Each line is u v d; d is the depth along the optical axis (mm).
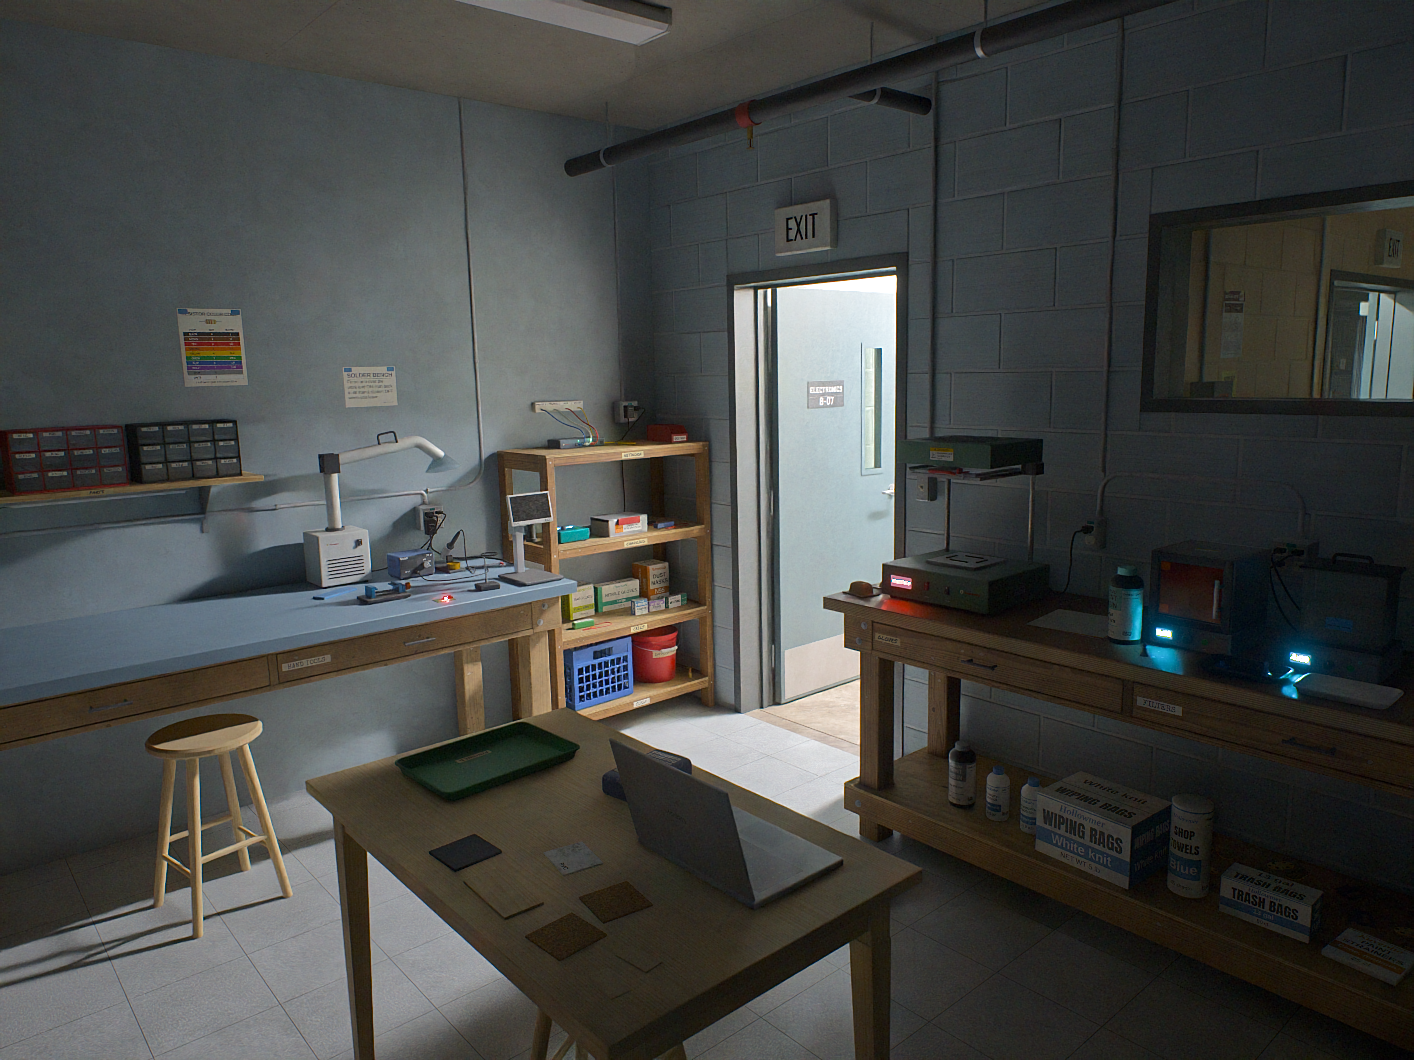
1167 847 2848
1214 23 2790
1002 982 2656
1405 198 2527
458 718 4350
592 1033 1362
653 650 4683
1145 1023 2480
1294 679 2403
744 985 1572
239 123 3573
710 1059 2386
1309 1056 2350
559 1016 1429
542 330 4489
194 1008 2623
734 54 3621
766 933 1589
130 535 3489
